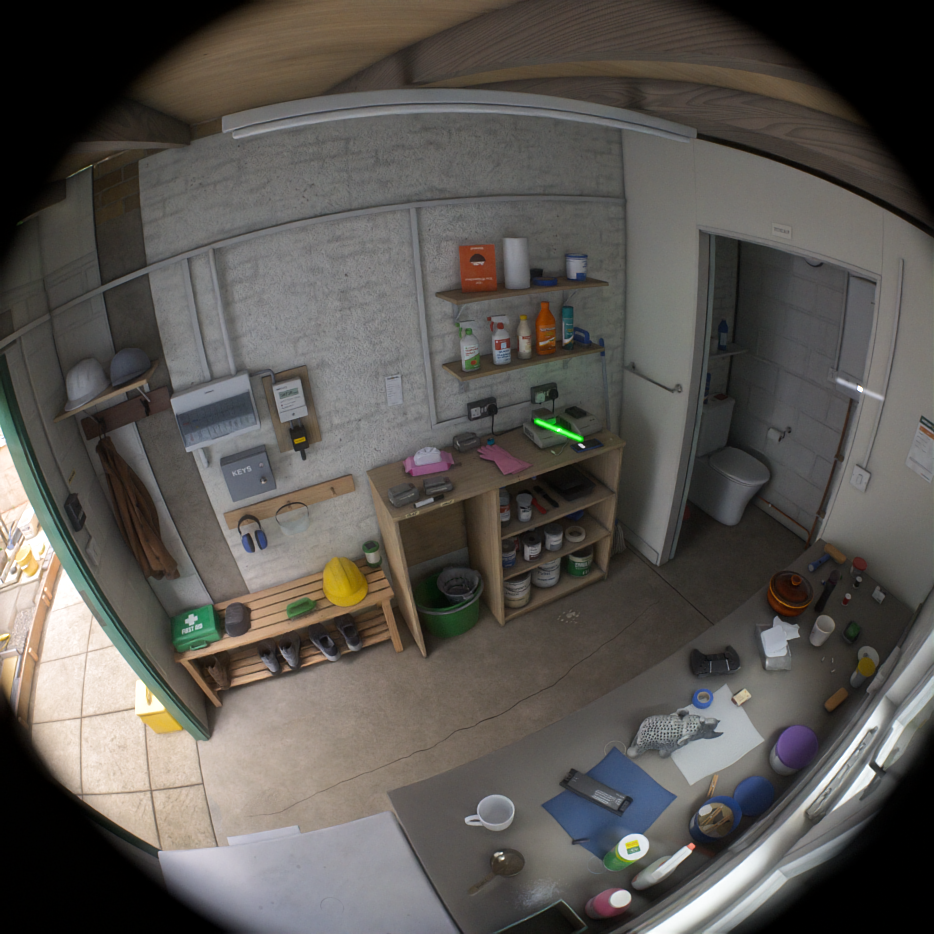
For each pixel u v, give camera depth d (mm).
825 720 980
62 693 1929
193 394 1682
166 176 1259
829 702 999
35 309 1092
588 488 2501
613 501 2574
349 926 685
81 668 2159
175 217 1372
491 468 2229
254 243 1595
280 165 1477
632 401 2746
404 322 2055
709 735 955
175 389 1702
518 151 1862
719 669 1205
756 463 3007
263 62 550
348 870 841
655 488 2771
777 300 2620
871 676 1044
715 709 1129
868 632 1198
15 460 997
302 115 645
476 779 1047
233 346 1749
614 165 2080
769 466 3124
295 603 2118
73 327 1327
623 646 2427
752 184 1469
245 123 597
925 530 1158
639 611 2627
